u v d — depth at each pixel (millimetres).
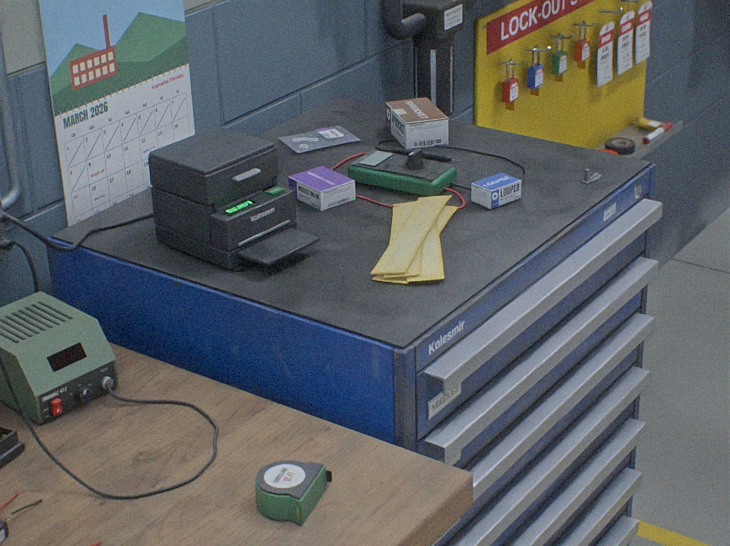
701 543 2873
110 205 2066
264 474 1501
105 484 1556
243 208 1798
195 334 1815
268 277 1788
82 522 1493
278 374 1750
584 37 3181
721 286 3916
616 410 2130
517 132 3073
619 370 2183
